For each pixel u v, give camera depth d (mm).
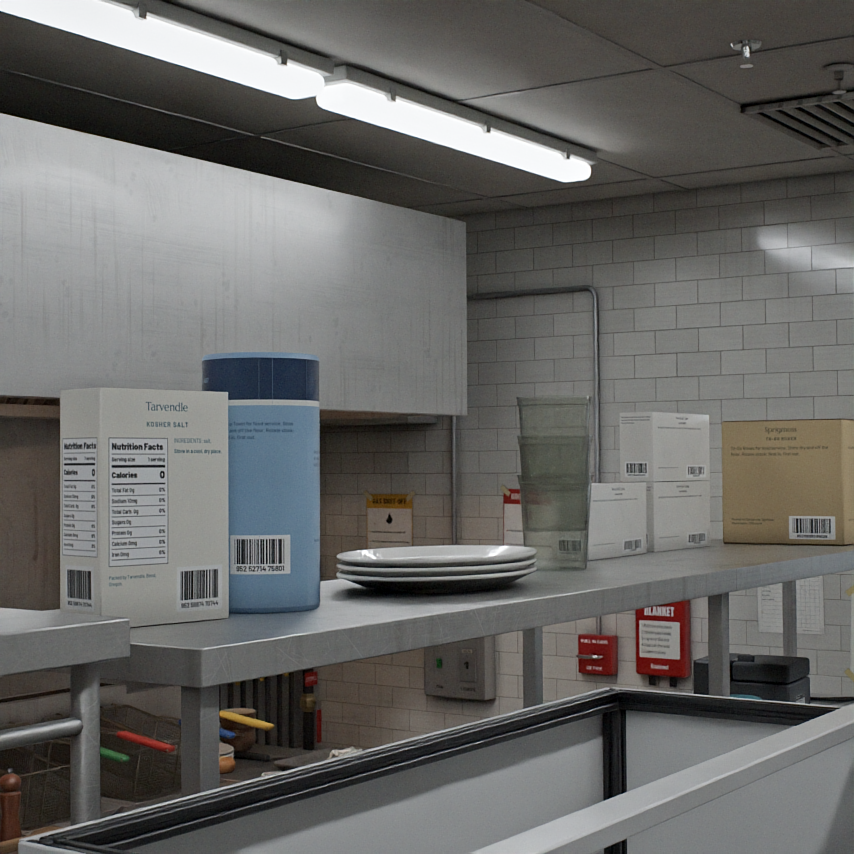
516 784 1563
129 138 4199
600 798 1710
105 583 1473
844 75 3557
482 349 5479
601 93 3723
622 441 2748
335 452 5844
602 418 5200
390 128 3715
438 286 4607
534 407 5352
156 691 5004
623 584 1996
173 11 2962
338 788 1290
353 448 5796
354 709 5768
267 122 4016
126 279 3533
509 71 3509
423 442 5615
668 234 5075
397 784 1394
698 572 2205
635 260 5142
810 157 4515
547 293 5332
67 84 3599
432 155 4460
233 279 3841
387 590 1897
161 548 1519
